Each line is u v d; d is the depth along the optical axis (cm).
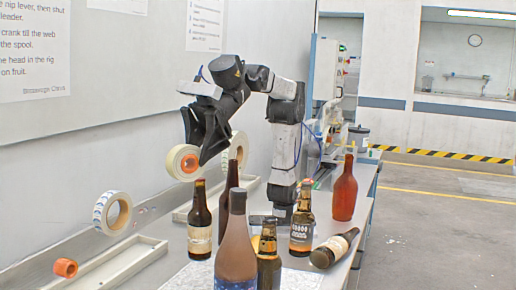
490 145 528.1
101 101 97.9
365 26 551.1
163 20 116.9
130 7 101.8
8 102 72.2
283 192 118.1
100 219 85.7
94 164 100.9
